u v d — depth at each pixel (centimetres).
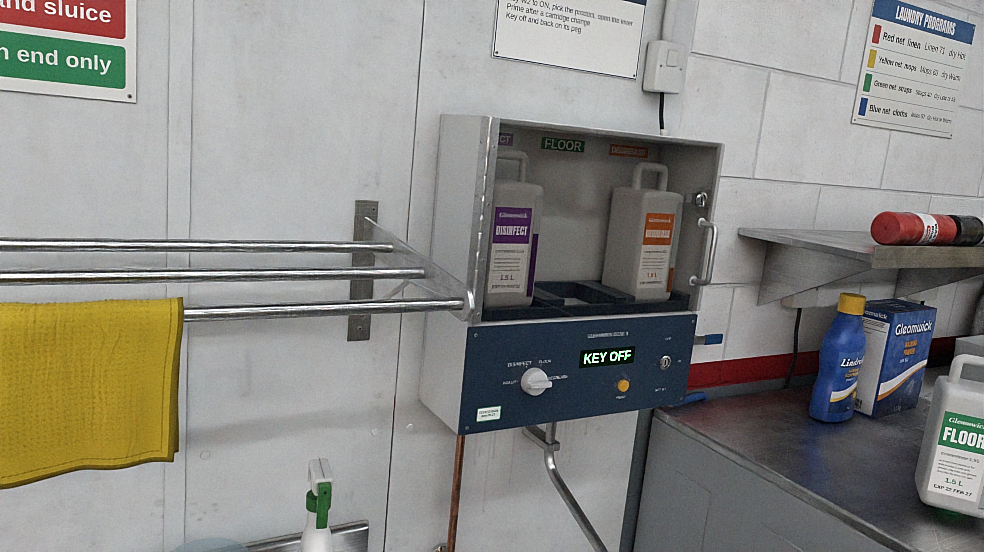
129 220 90.9
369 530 118.3
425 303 75.9
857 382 148.1
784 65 144.9
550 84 117.8
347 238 105.9
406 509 121.1
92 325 59.7
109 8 84.8
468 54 109.4
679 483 138.3
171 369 63.5
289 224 101.2
